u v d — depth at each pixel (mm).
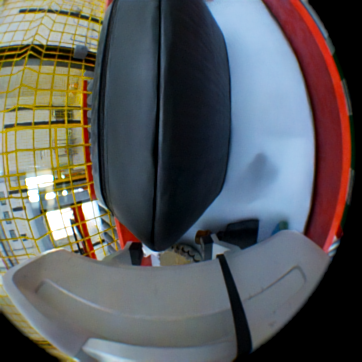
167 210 74
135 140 73
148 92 65
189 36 66
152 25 58
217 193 163
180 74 66
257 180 160
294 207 103
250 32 126
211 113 92
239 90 170
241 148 180
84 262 65
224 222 203
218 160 121
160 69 63
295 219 97
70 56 308
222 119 114
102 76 99
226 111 128
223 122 119
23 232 3103
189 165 78
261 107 147
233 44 158
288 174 117
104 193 114
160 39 60
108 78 85
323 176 50
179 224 83
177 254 231
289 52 81
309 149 85
